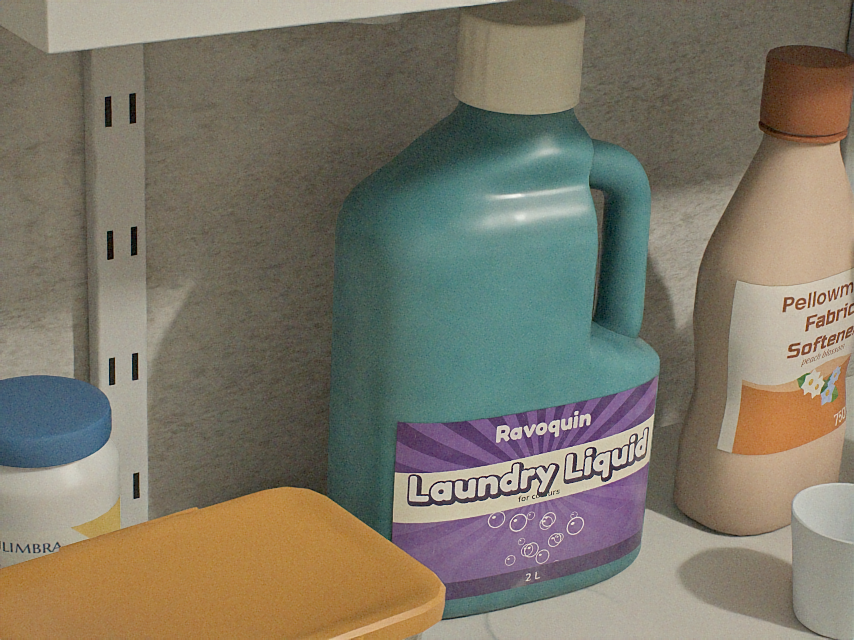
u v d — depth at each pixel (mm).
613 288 960
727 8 1085
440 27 981
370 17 679
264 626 779
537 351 903
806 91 962
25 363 918
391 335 882
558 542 952
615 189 937
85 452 842
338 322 913
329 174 976
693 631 948
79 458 840
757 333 986
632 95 1069
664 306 1140
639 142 1084
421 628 796
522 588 953
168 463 984
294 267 984
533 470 928
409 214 869
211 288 961
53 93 877
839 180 989
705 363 1015
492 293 880
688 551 1019
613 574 984
